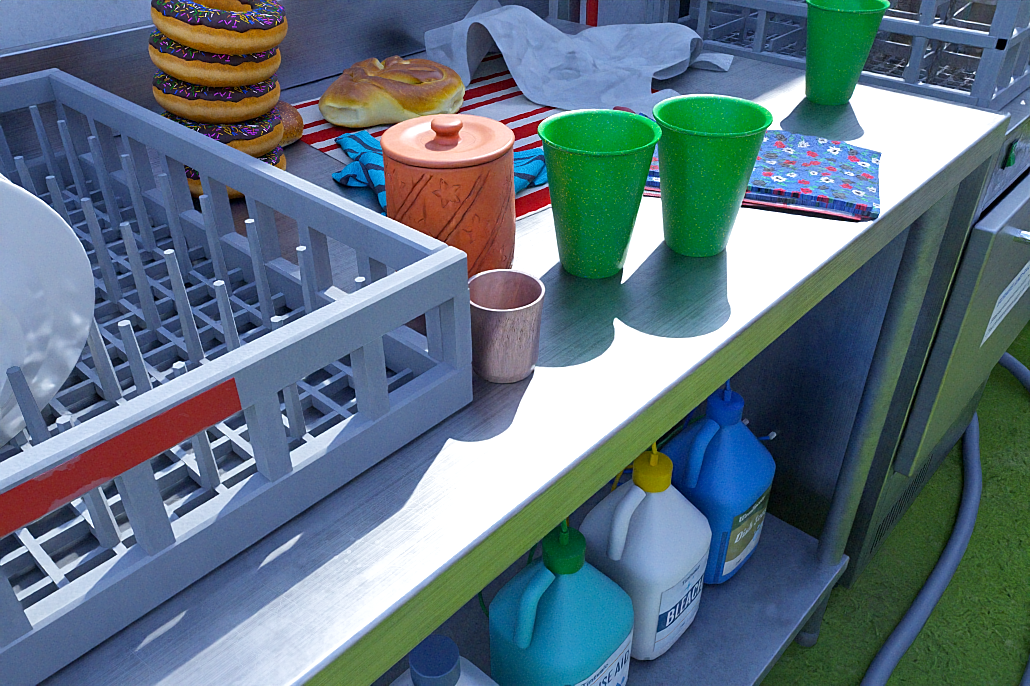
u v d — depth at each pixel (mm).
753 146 584
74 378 517
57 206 570
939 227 960
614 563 1071
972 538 1590
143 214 616
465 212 519
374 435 439
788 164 759
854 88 923
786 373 1316
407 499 429
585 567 965
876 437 1138
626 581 1070
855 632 1418
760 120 607
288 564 394
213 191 590
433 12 1105
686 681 1121
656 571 1045
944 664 1367
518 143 837
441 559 396
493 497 430
